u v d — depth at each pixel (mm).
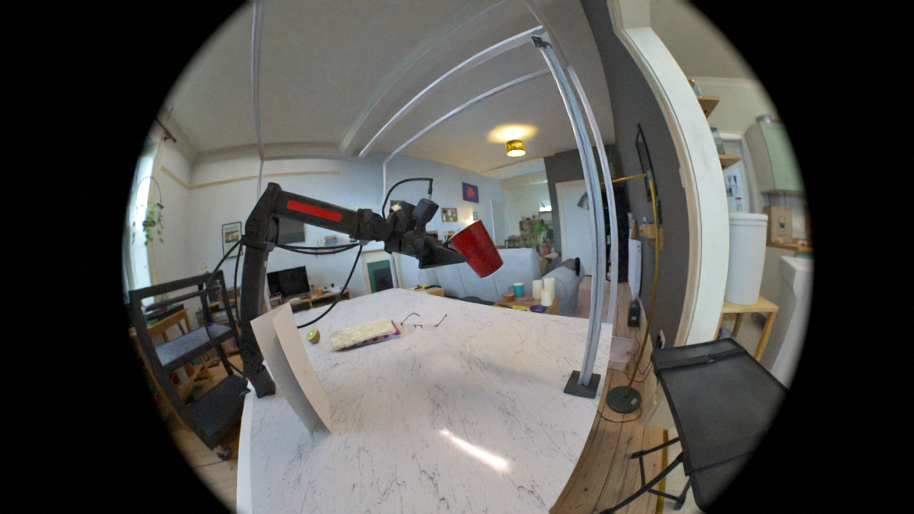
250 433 90
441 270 2340
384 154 3128
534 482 115
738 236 235
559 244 4156
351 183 2734
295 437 138
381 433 205
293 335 211
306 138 1833
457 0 455
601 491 259
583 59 971
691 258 427
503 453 171
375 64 1030
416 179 397
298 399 177
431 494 109
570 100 203
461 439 204
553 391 278
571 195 3764
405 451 177
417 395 306
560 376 314
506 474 136
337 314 763
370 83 1289
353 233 354
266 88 606
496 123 2599
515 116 2372
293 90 866
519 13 510
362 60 917
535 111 2193
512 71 1373
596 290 241
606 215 3173
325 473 100
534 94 1780
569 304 1698
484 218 5421
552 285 1255
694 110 210
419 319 693
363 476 117
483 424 231
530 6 147
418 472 142
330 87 1108
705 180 287
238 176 1216
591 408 212
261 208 211
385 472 133
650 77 298
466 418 247
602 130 2423
